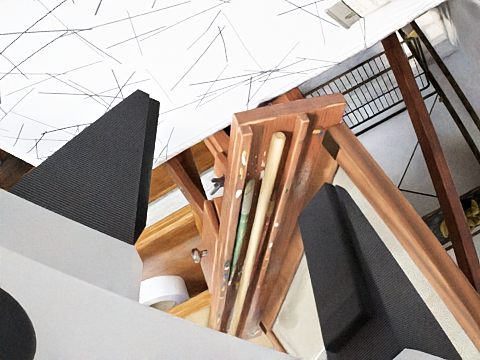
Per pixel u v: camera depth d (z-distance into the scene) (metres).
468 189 1.575
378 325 0.072
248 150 0.557
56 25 0.421
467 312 0.492
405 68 1.078
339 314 0.077
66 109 0.504
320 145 0.616
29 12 0.401
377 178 0.559
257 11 0.479
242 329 1.063
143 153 0.074
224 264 0.766
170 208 1.985
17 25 0.406
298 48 0.536
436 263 0.516
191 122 0.580
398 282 0.080
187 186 1.225
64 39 0.436
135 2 0.430
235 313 0.929
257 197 0.667
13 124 0.493
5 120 0.485
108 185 0.062
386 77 1.789
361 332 0.074
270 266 0.858
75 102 0.501
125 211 0.060
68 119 0.516
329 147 0.593
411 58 1.685
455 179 1.602
